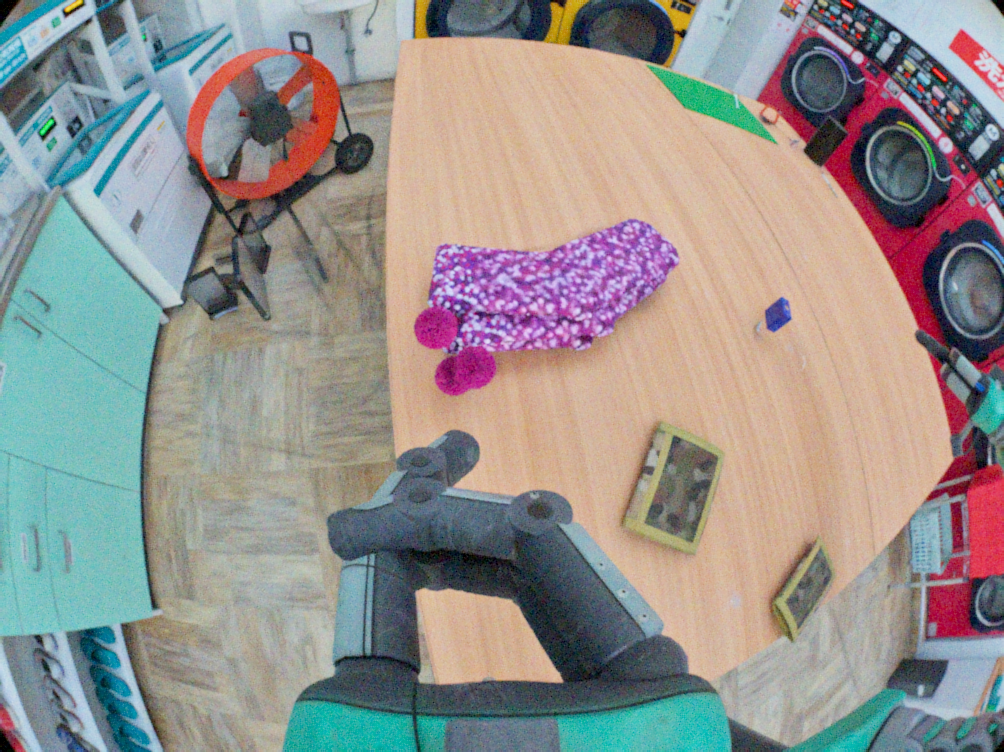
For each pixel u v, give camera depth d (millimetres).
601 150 620
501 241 498
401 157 544
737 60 1887
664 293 505
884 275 718
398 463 132
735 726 441
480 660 312
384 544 94
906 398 547
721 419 446
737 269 556
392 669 64
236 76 750
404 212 498
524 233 509
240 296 1248
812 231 677
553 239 512
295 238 1375
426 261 470
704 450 401
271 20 1222
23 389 359
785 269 588
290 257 1338
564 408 423
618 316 427
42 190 356
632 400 438
